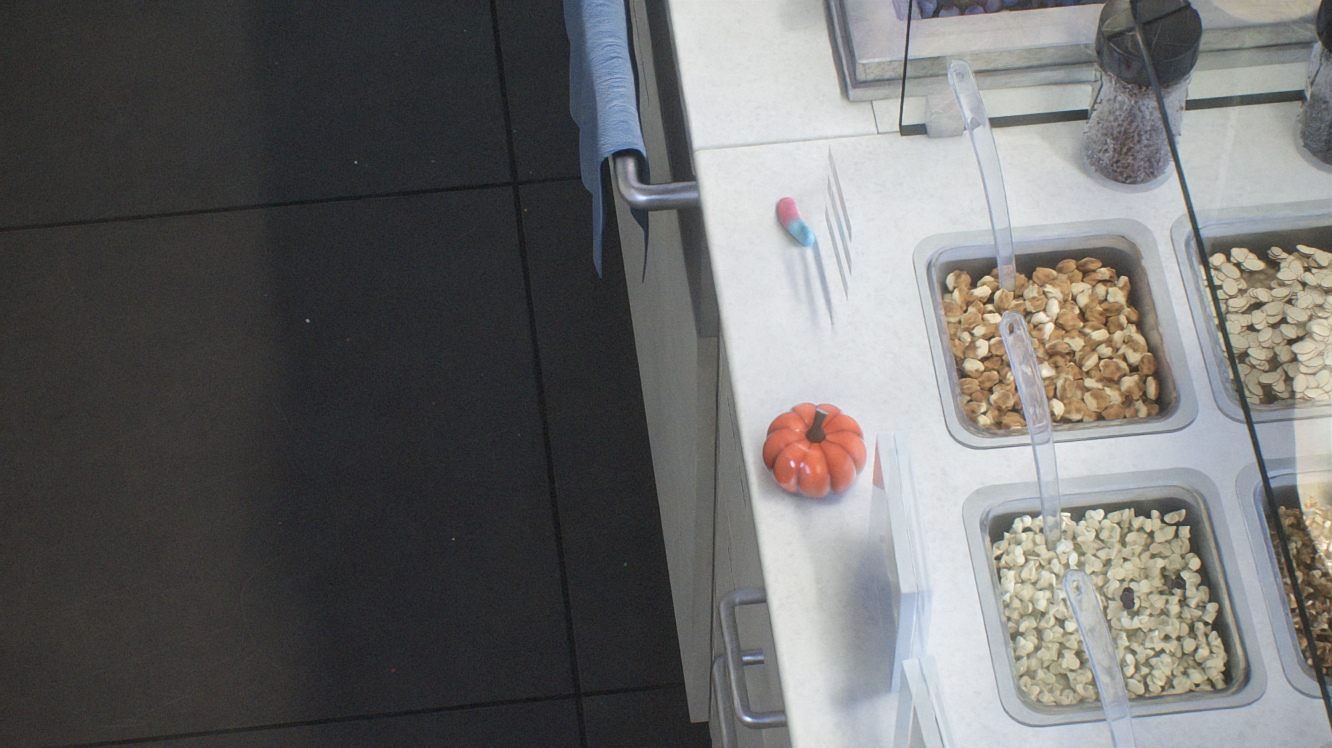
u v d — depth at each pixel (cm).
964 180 228.8
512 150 344.4
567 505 318.0
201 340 329.5
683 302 256.1
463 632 309.4
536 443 322.3
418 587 312.4
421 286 333.7
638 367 327.8
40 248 336.4
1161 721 203.3
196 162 343.2
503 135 345.6
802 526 211.7
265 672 306.8
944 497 213.1
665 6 241.5
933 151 230.3
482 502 318.1
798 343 220.4
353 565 313.8
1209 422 216.7
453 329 330.5
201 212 339.3
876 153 230.2
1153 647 208.9
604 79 242.6
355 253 336.2
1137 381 219.7
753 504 212.9
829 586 209.0
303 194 340.7
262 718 303.9
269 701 304.9
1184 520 216.4
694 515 265.3
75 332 330.1
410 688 305.8
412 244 336.9
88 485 319.1
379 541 315.4
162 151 344.1
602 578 313.1
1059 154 230.2
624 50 244.7
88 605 311.0
